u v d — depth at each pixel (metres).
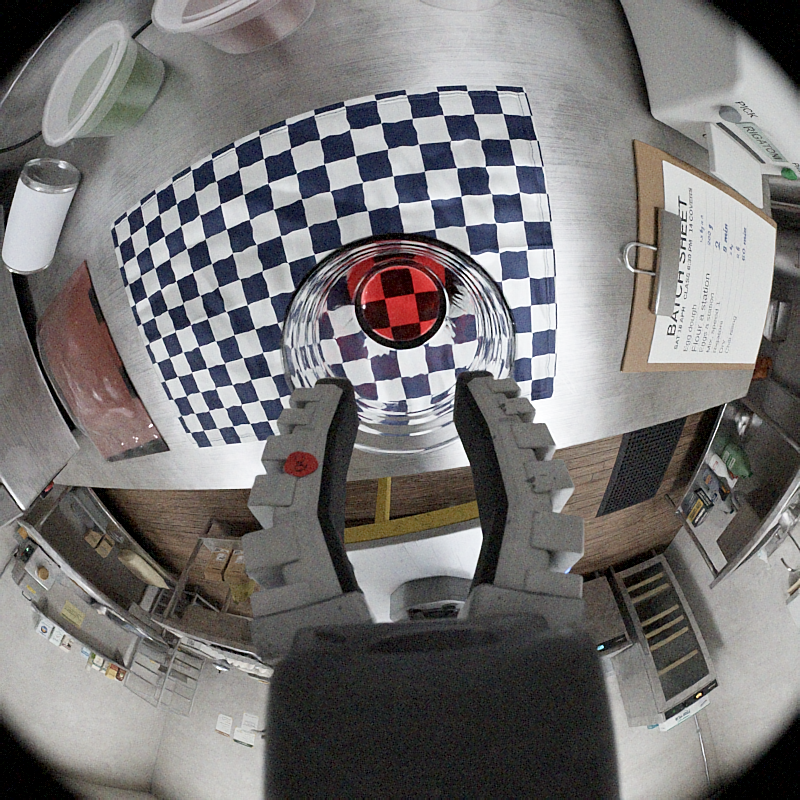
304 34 0.100
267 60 0.111
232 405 0.269
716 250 0.159
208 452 0.303
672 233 0.157
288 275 0.209
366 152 0.163
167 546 2.205
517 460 0.069
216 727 1.560
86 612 1.370
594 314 0.217
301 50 0.110
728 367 0.224
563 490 0.061
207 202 0.174
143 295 0.209
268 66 0.115
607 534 1.899
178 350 0.239
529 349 0.236
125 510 1.980
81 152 0.113
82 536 1.721
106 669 1.138
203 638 0.981
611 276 0.198
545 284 0.207
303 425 0.083
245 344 0.238
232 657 1.015
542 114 0.136
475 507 0.383
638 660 1.332
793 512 0.502
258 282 0.211
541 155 0.155
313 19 0.090
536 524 0.054
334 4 0.081
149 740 0.991
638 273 0.190
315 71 0.123
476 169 0.167
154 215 0.172
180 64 0.093
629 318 0.215
